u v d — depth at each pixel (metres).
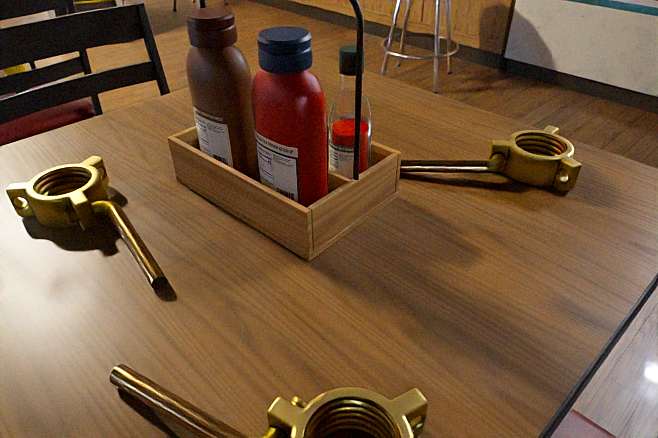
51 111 1.521
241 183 0.523
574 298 0.456
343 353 0.410
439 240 0.527
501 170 0.633
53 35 0.978
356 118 0.469
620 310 0.444
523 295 0.460
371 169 0.527
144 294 0.468
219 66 0.495
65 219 0.545
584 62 2.606
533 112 2.515
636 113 2.489
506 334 0.424
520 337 0.421
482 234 0.534
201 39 0.486
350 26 3.731
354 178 0.510
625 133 2.317
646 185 0.607
